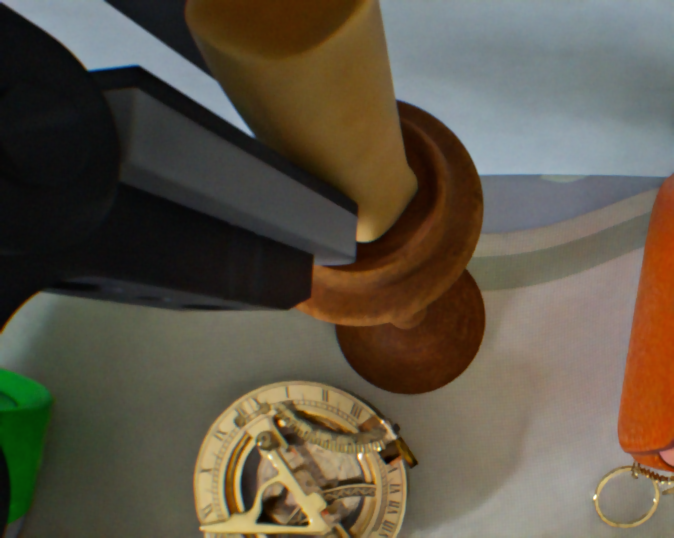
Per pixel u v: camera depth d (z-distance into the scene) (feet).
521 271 0.762
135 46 1.014
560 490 0.764
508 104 1.538
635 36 1.258
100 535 0.594
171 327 0.629
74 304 0.597
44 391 0.537
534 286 0.766
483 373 0.743
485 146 1.803
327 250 0.195
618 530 0.784
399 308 0.297
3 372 0.549
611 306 0.795
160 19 0.164
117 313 0.612
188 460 0.631
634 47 1.306
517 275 0.760
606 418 0.787
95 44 0.981
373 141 0.188
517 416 0.753
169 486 0.623
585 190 0.795
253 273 0.167
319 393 0.621
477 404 0.739
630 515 0.789
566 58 1.331
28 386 0.545
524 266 0.763
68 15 0.888
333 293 0.282
